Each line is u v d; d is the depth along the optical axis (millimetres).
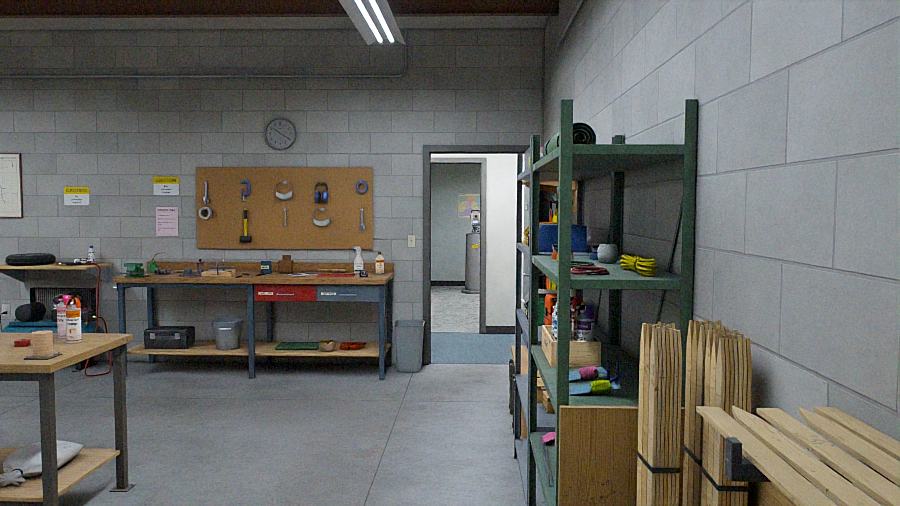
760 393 1543
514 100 6390
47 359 3047
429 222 6503
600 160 2261
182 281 5942
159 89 6480
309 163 6484
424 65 6393
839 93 1216
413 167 6457
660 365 1591
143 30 6448
